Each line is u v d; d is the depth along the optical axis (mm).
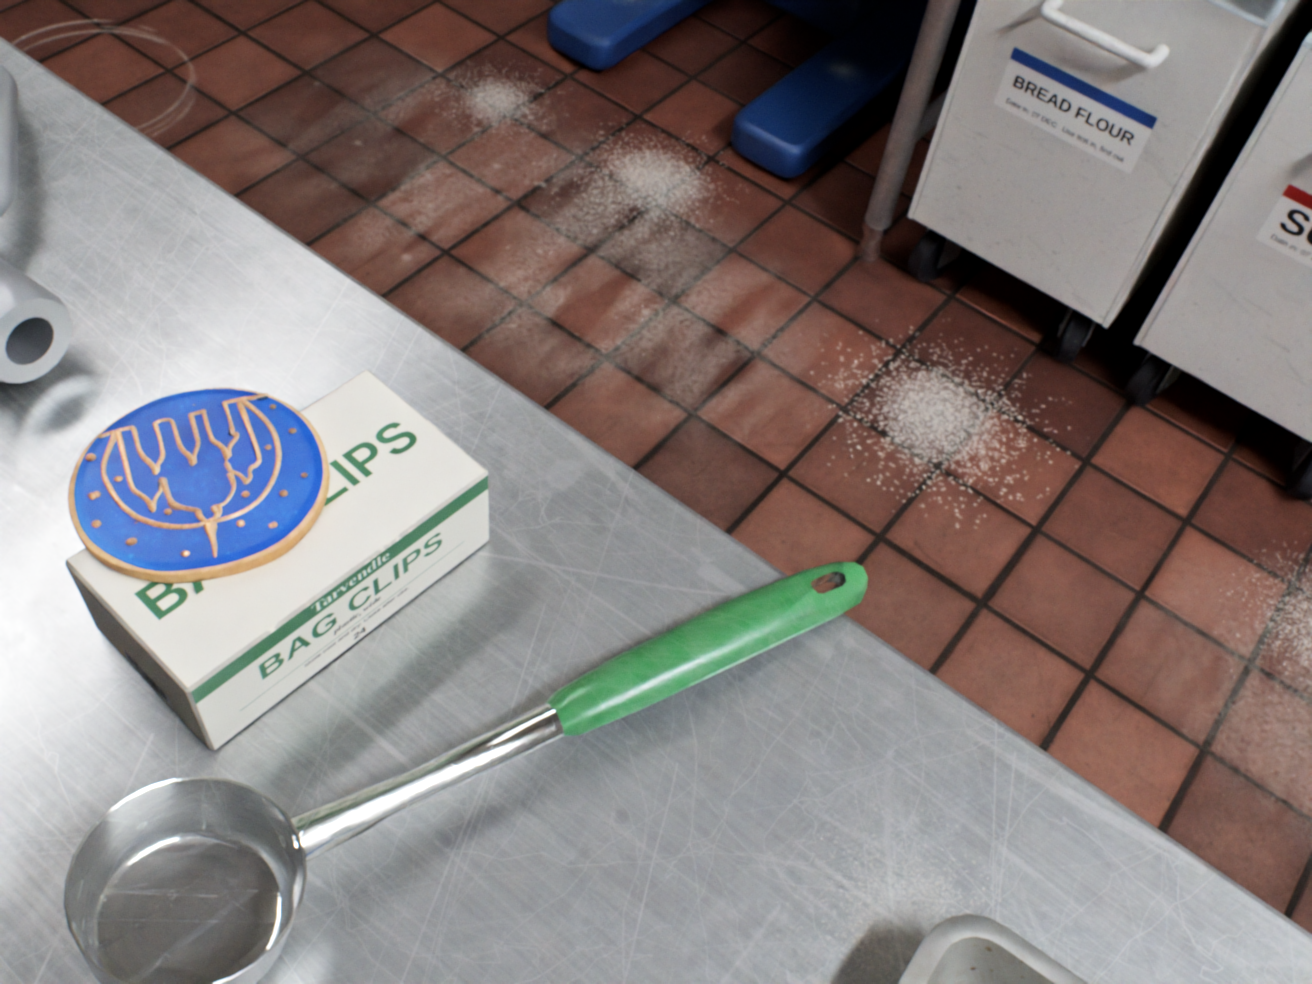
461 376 553
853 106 2094
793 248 1975
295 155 1983
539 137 2072
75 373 531
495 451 530
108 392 527
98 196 597
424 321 1797
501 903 417
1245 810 1469
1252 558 1700
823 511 1667
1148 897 442
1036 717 1514
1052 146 1638
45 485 496
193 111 2018
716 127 2139
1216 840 1442
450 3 2273
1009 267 1797
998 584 1629
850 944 421
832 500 1680
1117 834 456
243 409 462
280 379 541
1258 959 433
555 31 2166
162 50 2103
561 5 2175
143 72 2063
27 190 594
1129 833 456
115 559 421
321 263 586
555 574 497
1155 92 1508
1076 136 1607
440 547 474
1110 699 1540
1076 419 1818
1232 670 1586
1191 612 1632
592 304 1853
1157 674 1570
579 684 447
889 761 463
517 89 2142
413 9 2250
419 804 417
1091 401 1843
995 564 1645
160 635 413
